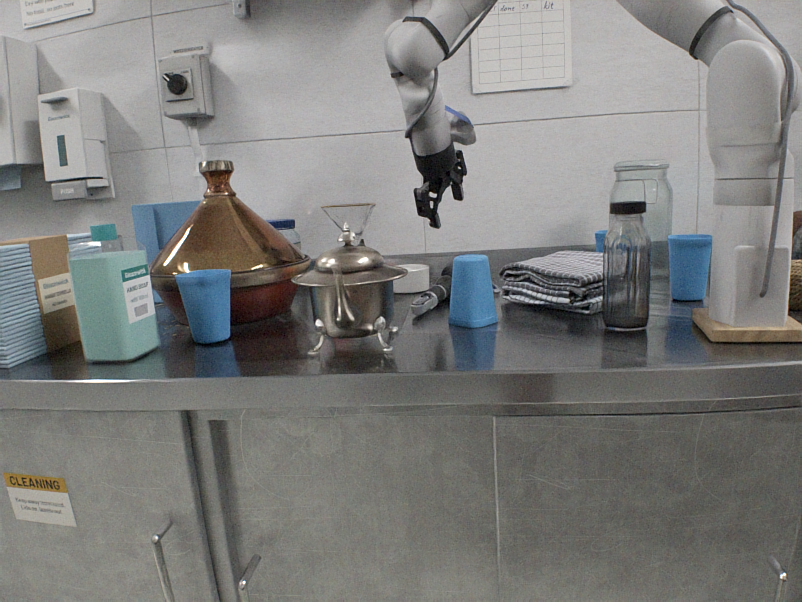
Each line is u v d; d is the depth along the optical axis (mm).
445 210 1274
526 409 645
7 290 724
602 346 670
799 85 606
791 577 660
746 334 641
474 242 1282
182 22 1245
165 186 1330
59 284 820
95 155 1267
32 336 769
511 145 1230
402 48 830
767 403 615
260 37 1236
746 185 621
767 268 621
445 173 1038
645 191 1026
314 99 1252
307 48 1231
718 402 621
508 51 1187
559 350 664
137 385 653
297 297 1109
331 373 631
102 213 1360
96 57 1280
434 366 632
